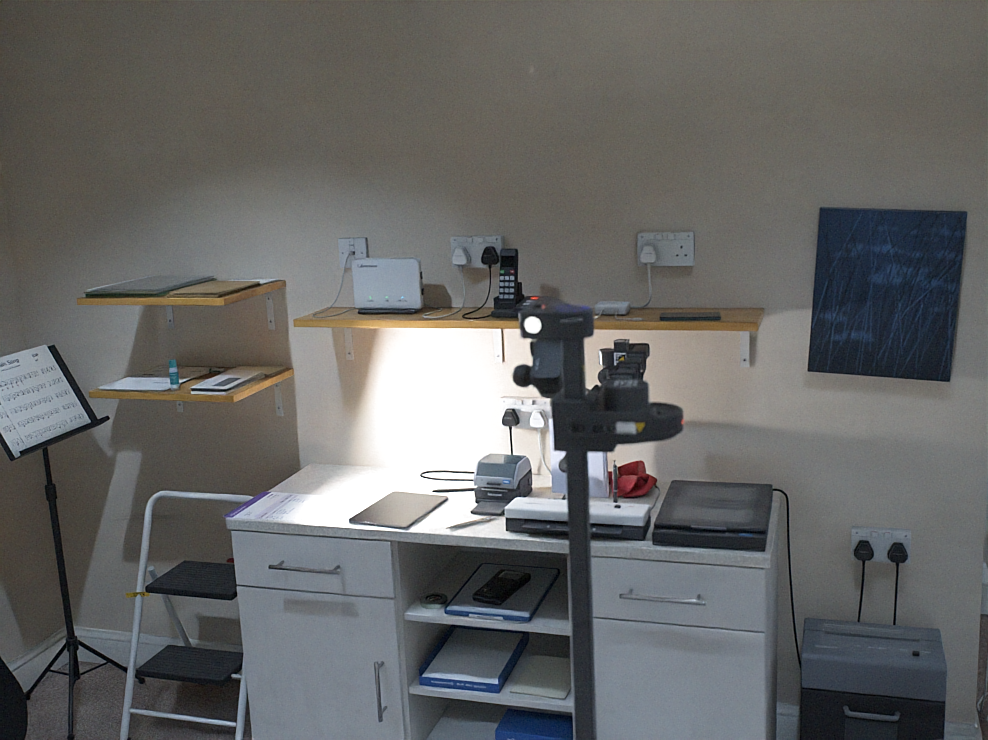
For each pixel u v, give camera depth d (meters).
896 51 2.629
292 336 3.291
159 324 3.423
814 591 2.978
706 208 2.843
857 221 2.705
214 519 3.521
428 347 3.165
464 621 2.786
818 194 2.753
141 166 3.320
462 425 3.186
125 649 3.725
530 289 3.034
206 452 3.474
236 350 3.360
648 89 2.822
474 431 3.179
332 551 2.826
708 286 2.885
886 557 2.865
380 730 2.902
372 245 3.148
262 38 3.112
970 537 2.823
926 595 2.889
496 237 2.996
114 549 3.669
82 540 3.702
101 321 3.486
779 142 2.754
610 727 2.695
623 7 2.797
